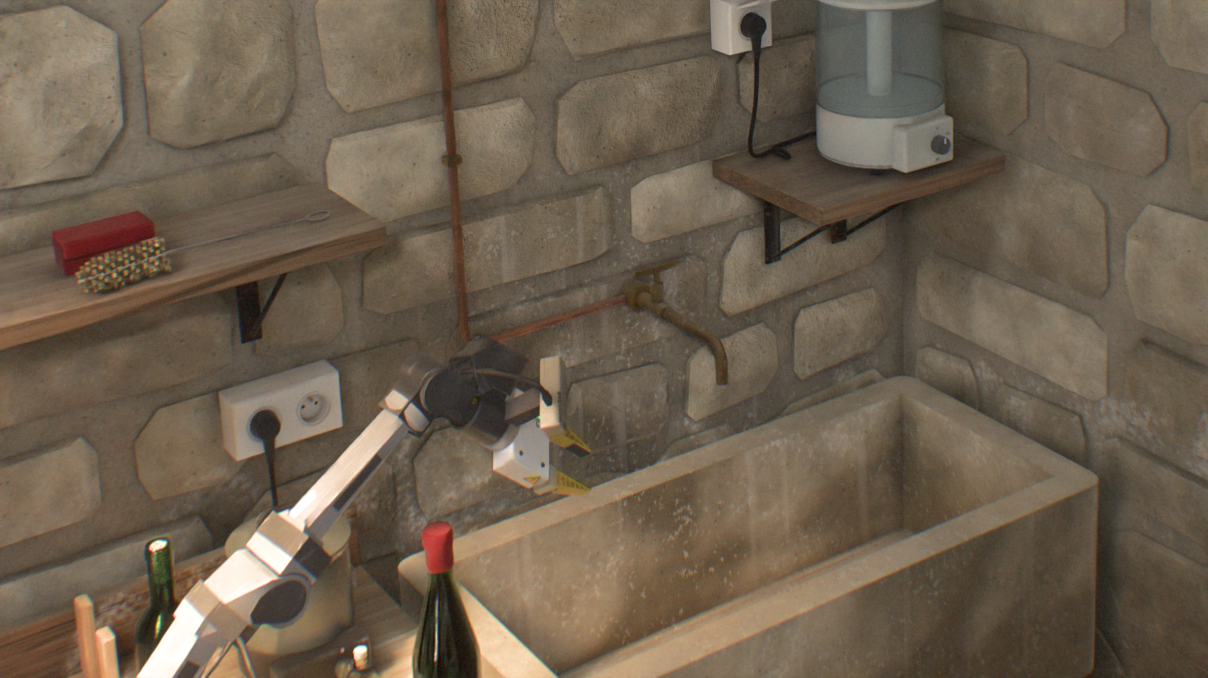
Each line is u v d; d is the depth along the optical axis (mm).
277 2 2438
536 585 2743
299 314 2539
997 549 2697
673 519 2871
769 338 3042
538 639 2763
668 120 2833
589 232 2788
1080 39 2734
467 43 2607
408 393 2085
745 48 2821
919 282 3154
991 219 2962
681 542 2888
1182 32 2557
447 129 2591
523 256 2728
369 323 2623
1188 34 2549
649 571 2862
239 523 2568
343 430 2622
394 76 2552
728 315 2993
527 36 2666
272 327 2521
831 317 3110
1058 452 2924
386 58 2539
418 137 2594
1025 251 2911
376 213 2580
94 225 2251
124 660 2427
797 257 3040
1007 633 2746
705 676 2417
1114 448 2820
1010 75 2868
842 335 3130
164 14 2358
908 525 3152
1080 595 2825
